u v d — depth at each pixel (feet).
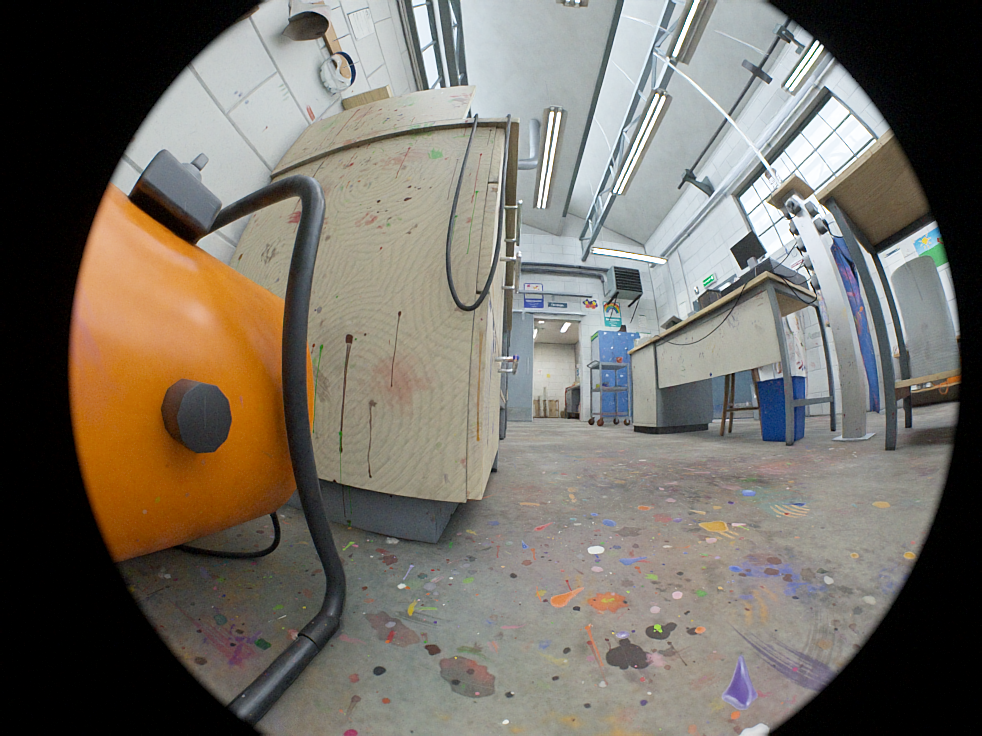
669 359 5.414
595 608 0.499
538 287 17.427
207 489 0.182
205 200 0.172
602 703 0.184
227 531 0.450
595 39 4.231
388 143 1.210
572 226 18.537
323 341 0.957
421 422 0.911
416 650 0.322
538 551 0.869
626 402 14.648
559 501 1.493
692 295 12.947
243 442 0.267
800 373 5.195
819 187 3.464
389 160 1.169
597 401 15.203
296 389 0.357
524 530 1.073
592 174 14.136
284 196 0.340
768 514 0.762
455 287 1.007
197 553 0.254
